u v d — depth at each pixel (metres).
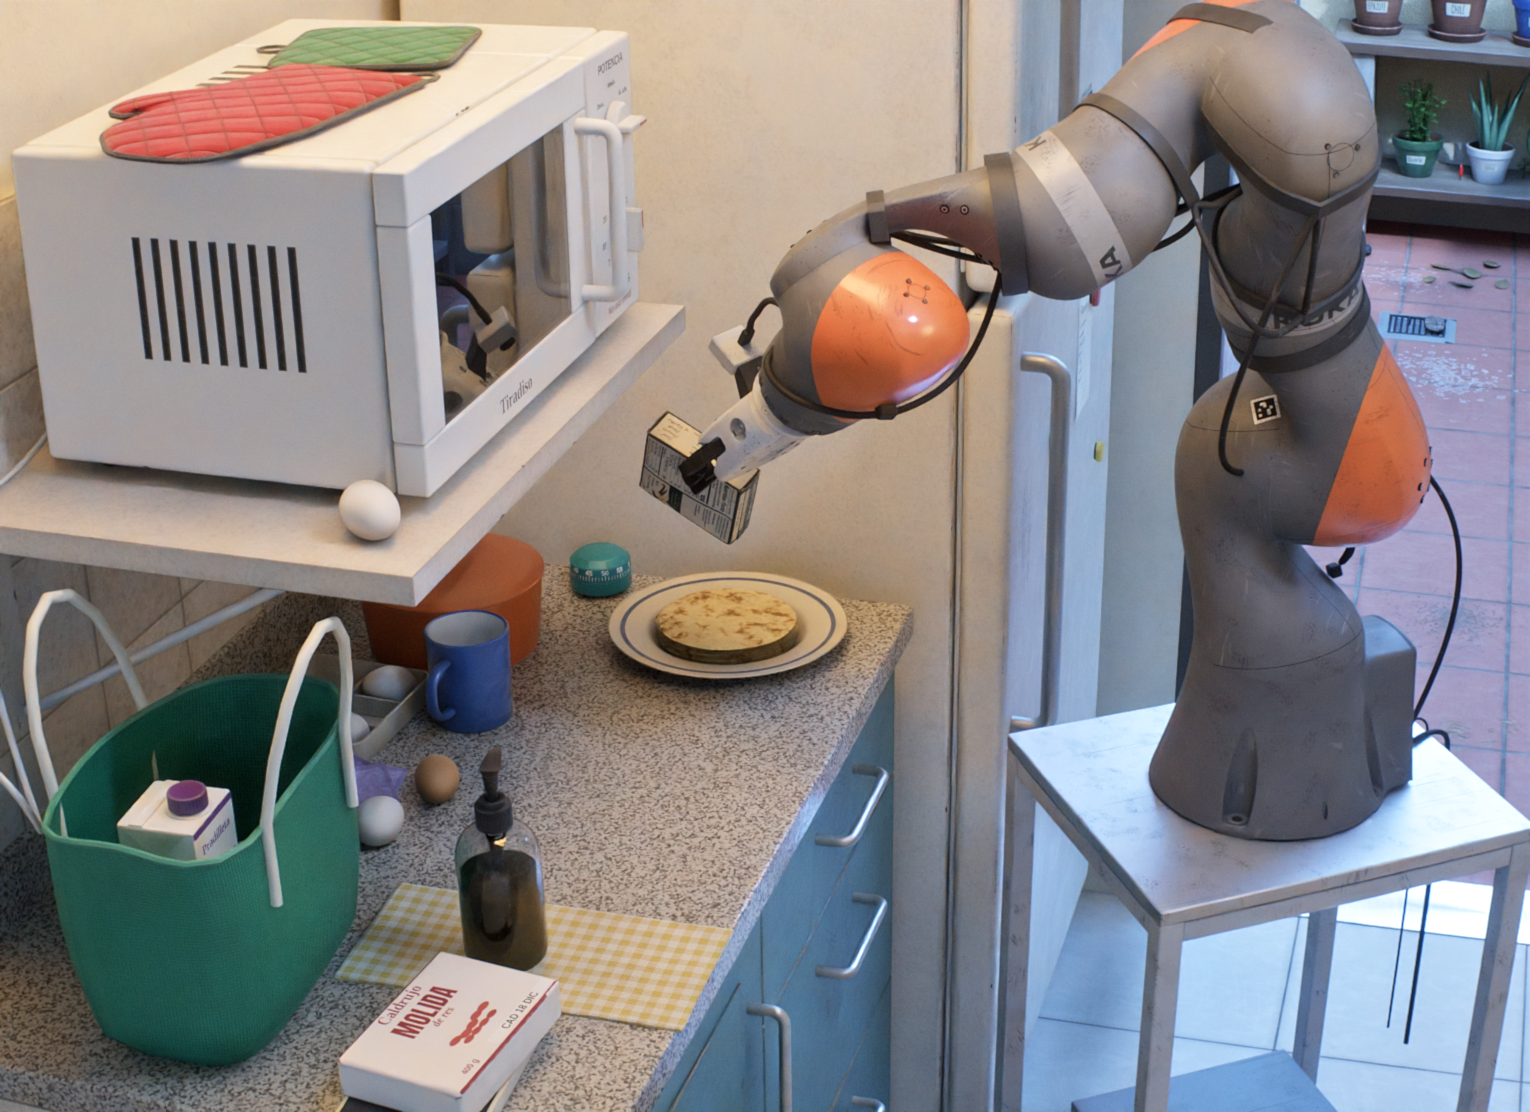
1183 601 3.394
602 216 2.098
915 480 2.512
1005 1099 2.666
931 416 2.477
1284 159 1.880
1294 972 3.417
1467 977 3.385
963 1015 2.772
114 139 1.742
